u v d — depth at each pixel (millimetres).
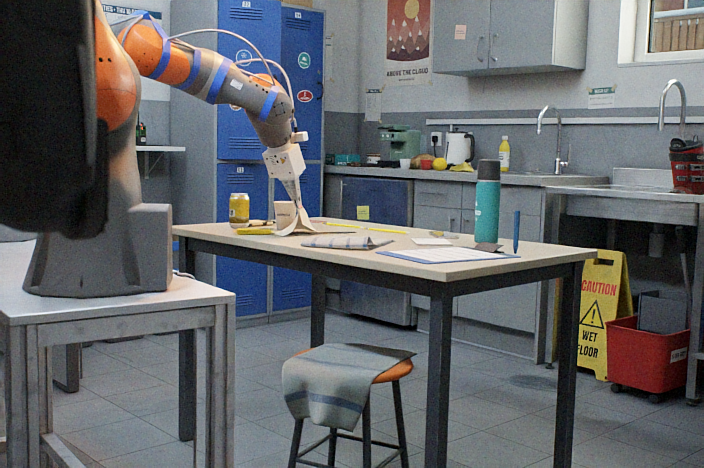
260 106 2235
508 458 2663
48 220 555
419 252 2125
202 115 4263
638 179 3973
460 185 4117
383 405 3178
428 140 5032
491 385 3484
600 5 4109
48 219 554
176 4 4393
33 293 1363
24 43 511
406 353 2202
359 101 5478
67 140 536
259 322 4528
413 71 5090
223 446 1445
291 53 4481
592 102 4172
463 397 3306
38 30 515
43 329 1231
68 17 527
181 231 2611
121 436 2776
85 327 1269
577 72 4229
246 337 4240
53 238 1366
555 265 2235
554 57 3992
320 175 4714
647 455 2719
